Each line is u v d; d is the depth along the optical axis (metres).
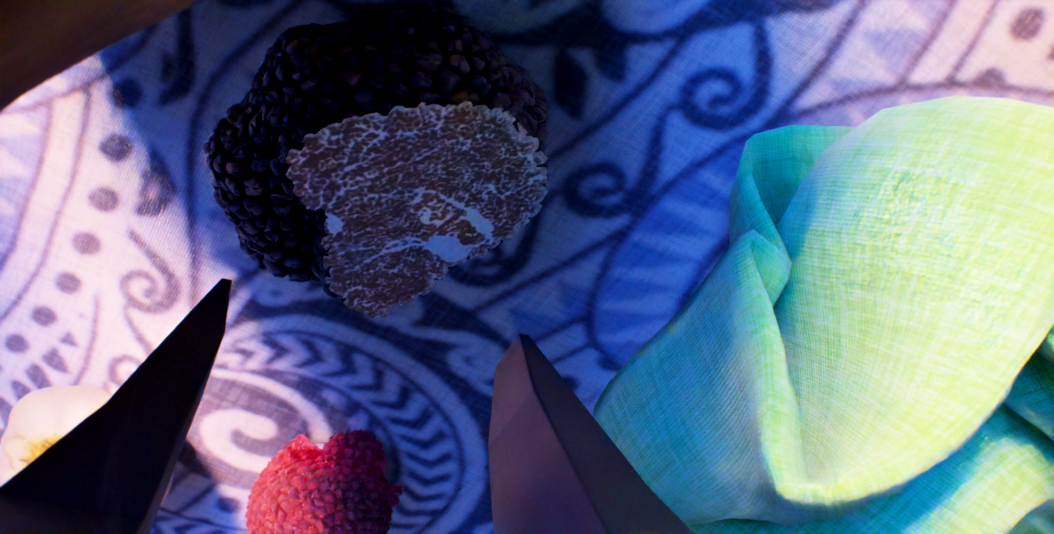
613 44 0.214
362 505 0.265
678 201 0.236
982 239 0.154
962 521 0.212
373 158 0.182
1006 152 0.162
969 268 0.154
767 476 0.161
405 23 0.188
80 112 0.232
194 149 0.236
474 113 0.183
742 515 0.200
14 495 0.109
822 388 0.190
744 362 0.174
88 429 0.122
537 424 0.159
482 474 0.296
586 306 0.257
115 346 0.278
